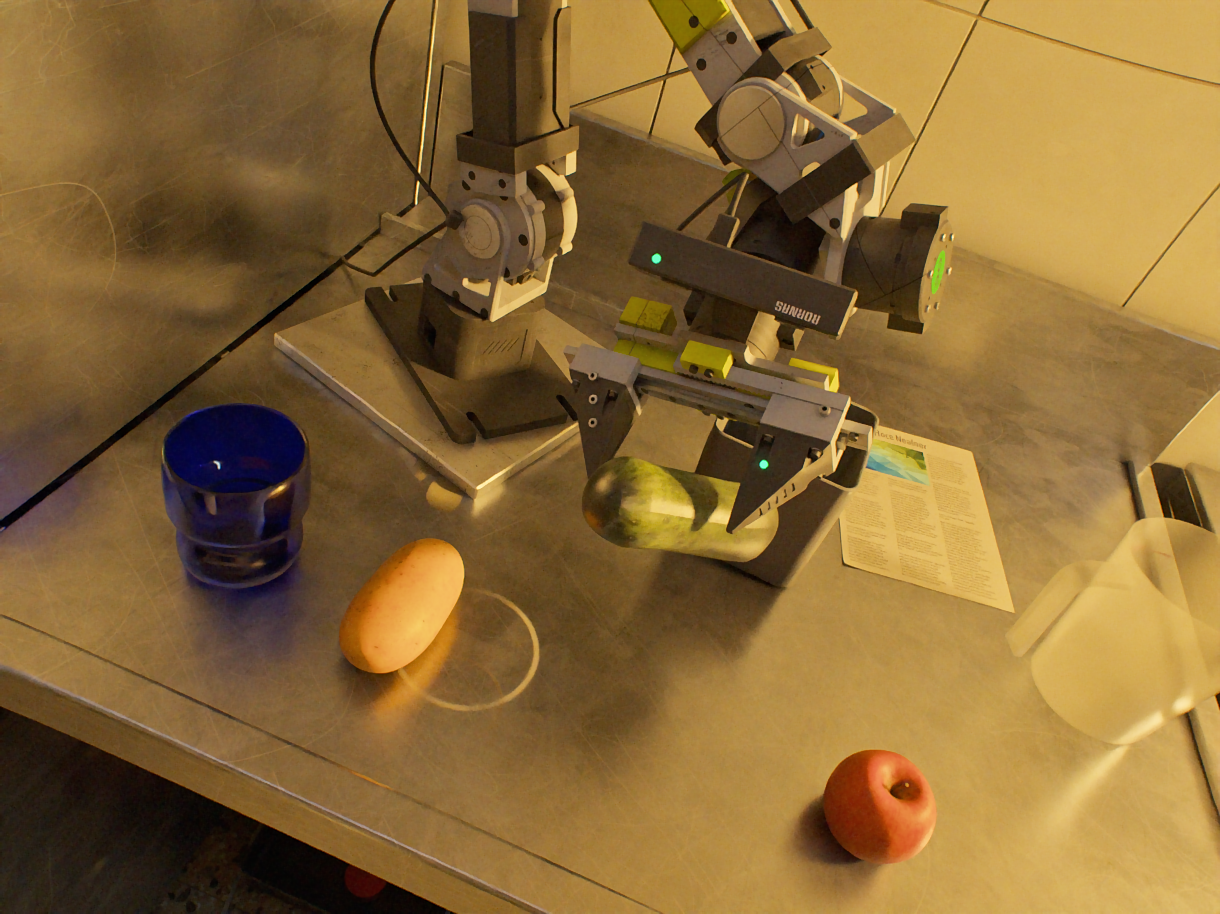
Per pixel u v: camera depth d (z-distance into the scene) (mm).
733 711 606
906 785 524
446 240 701
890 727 627
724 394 542
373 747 529
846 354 978
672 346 558
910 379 972
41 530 585
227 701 529
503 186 645
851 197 525
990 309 900
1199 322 871
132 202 576
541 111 645
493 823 512
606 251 997
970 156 847
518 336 756
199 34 576
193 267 664
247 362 749
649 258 495
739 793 562
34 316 536
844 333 965
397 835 487
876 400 931
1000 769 623
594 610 641
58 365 571
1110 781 638
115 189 558
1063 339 895
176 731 501
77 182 527
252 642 561
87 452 632
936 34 798
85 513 602
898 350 957
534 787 534
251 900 1239
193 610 568
